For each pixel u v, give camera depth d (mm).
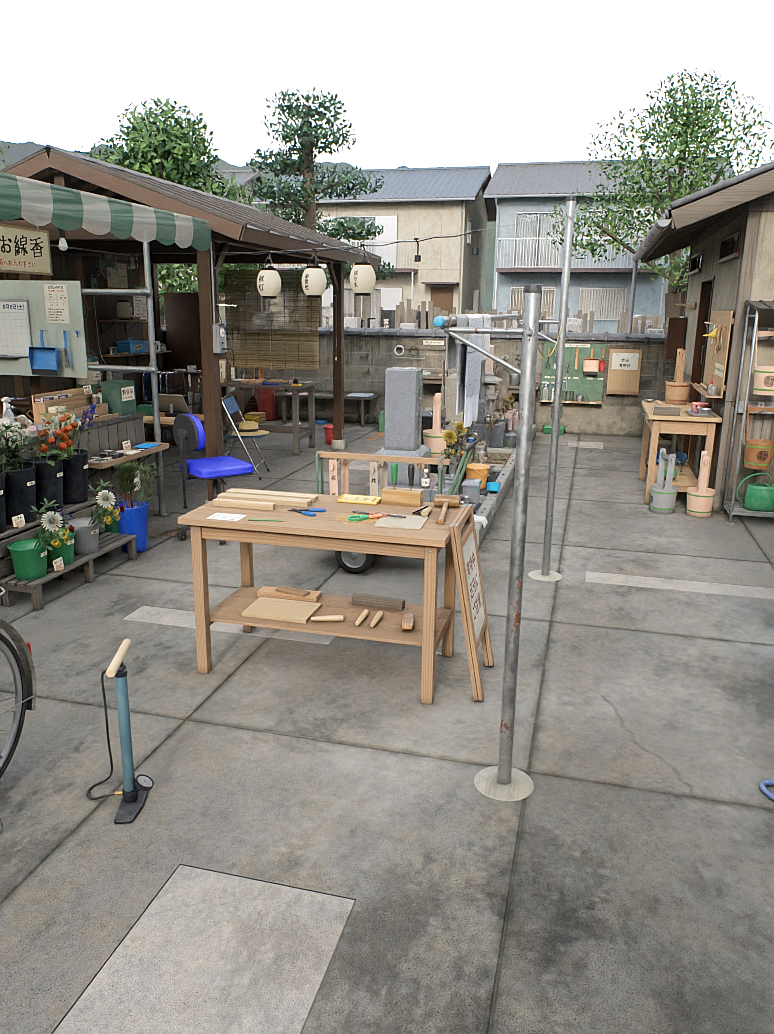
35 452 5019
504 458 8456
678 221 6155
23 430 4451
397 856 2473
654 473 6987
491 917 2230
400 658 3873
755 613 4522
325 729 3211
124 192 5934
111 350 8894
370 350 11553
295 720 3278
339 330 9240
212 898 2286
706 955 2109
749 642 4124
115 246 7927
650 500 6801
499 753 2826
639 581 5031
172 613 4398
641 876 2401
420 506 3732
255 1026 1882
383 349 11499
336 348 9302
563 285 4631
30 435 5026
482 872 2408
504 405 8863
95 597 4621
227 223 5793
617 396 10841
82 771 2899
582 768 2964
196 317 10049
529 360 2454
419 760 3001
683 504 7070
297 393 8979
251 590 4027
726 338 6626
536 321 2428
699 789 2843
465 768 2953
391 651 3951
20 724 2805
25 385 7682
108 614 4371
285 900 2283
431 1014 1921
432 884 2355
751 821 2668
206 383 6250
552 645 4049
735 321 6451
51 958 2069
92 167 5955
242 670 3721
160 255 9570
